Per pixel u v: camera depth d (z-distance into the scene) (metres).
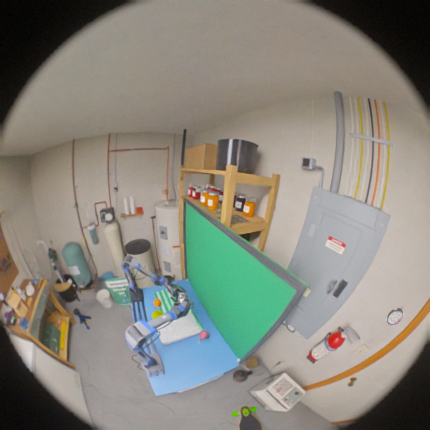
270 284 0.391
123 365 0.733
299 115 0.546
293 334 0.727
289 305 0.306
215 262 0.707
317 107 0.434
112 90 0.375
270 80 0.402
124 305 1.544
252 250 0.425
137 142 1.479
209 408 0.488
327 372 0.370
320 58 0.134
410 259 0.150
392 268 0.238
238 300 0.558
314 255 0.539
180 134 1.744
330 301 0.446
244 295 0.516
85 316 1.018
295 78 0.324
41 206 0.833
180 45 0.191
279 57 0.221
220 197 1.144
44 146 0.526
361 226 0.337
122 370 0.665
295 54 0.173
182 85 0.514
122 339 1.057
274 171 0.807
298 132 0.592
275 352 0.866
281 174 0.766
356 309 0.374
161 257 1.930
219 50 0.236
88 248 1.513
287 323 0.735
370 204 0.329
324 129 0.456
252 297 0.472
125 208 1.665
